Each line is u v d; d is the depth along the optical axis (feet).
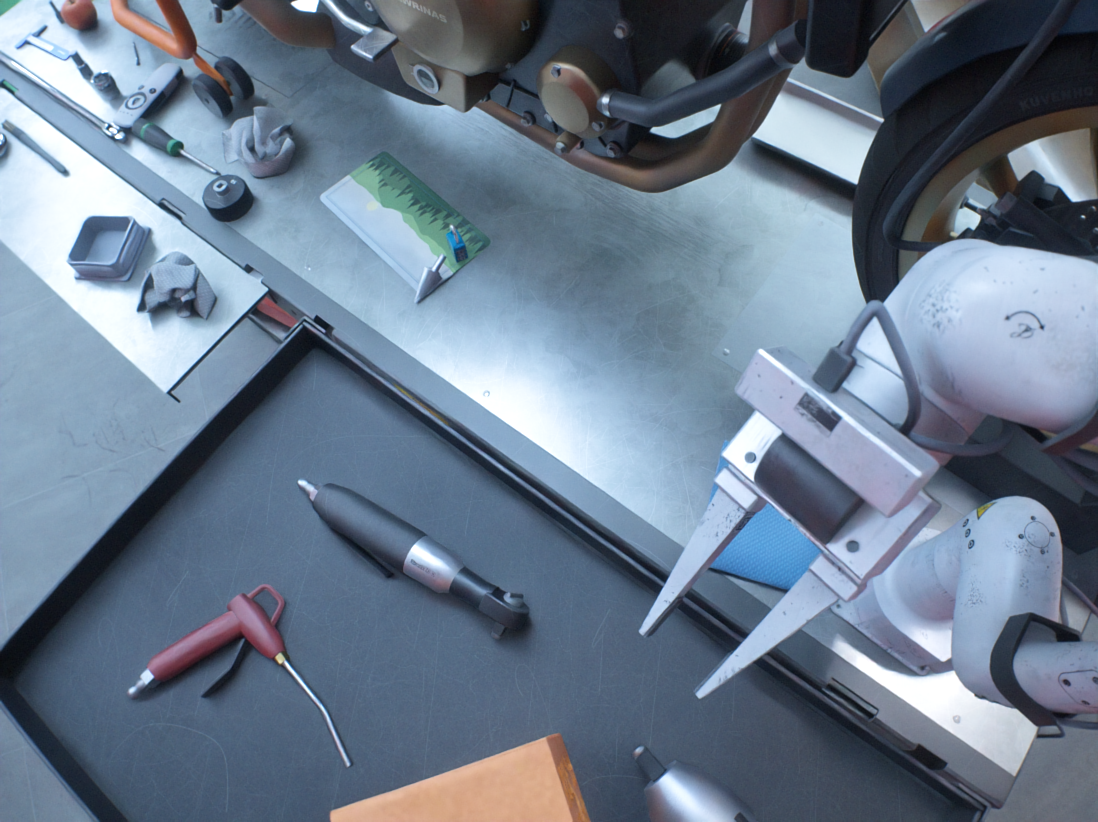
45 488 5.614
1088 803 4.454
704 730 1.955
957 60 1.730
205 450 2.291
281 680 2.036
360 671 2.043
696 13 2.328
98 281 3.363
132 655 2.070
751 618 2.649
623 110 2.202
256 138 3.482
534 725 1.974
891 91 1.982
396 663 2.051
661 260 3.297
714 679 1.315
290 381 2.431
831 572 1.215
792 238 3.330
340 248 3.378
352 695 2.016
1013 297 0.926
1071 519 2.539
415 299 3.221
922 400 1.107
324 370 2.444
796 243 3.317
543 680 2.022
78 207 3.561
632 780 1.908
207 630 2.032
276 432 2.356
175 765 1.941
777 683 2.000
